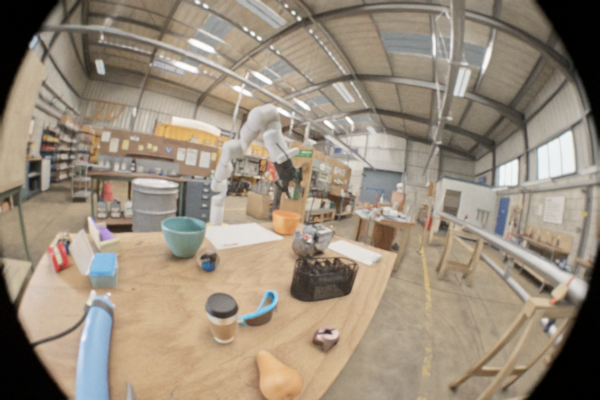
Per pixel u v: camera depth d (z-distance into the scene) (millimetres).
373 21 2898
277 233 1077
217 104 9183
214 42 4469
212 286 438
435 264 2645
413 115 7421
